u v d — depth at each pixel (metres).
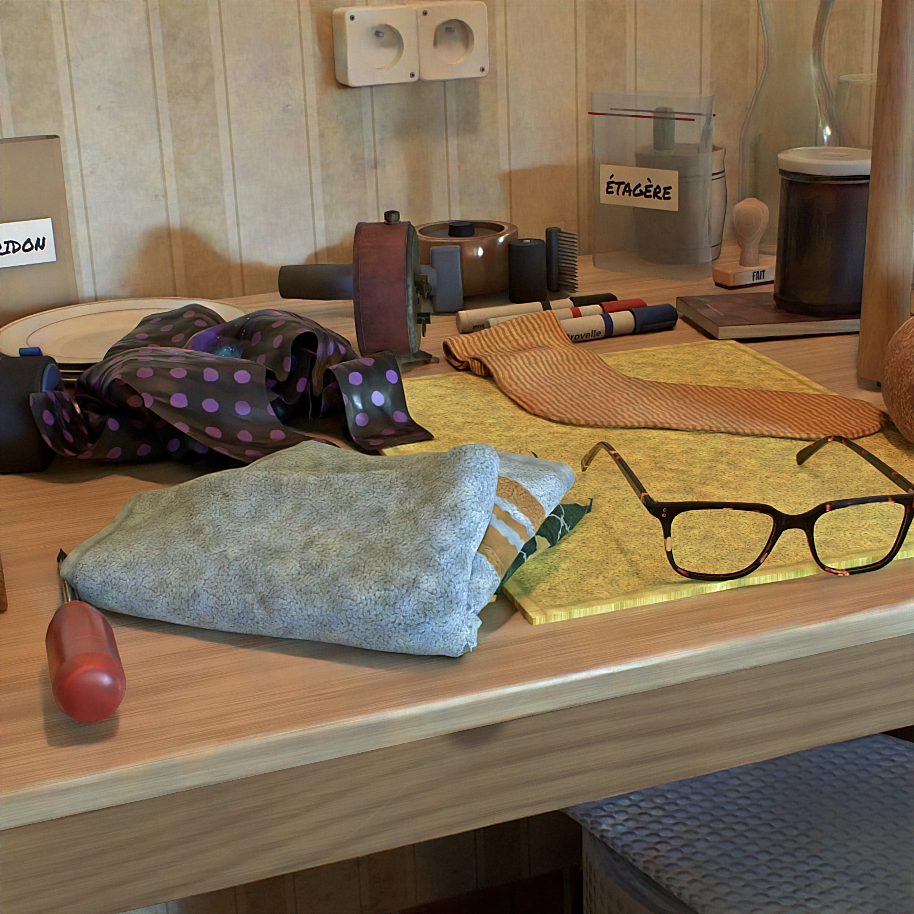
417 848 1.691
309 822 0.711
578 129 1.511
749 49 1.549
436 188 1.480
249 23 1.376
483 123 1.477
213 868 0.701
